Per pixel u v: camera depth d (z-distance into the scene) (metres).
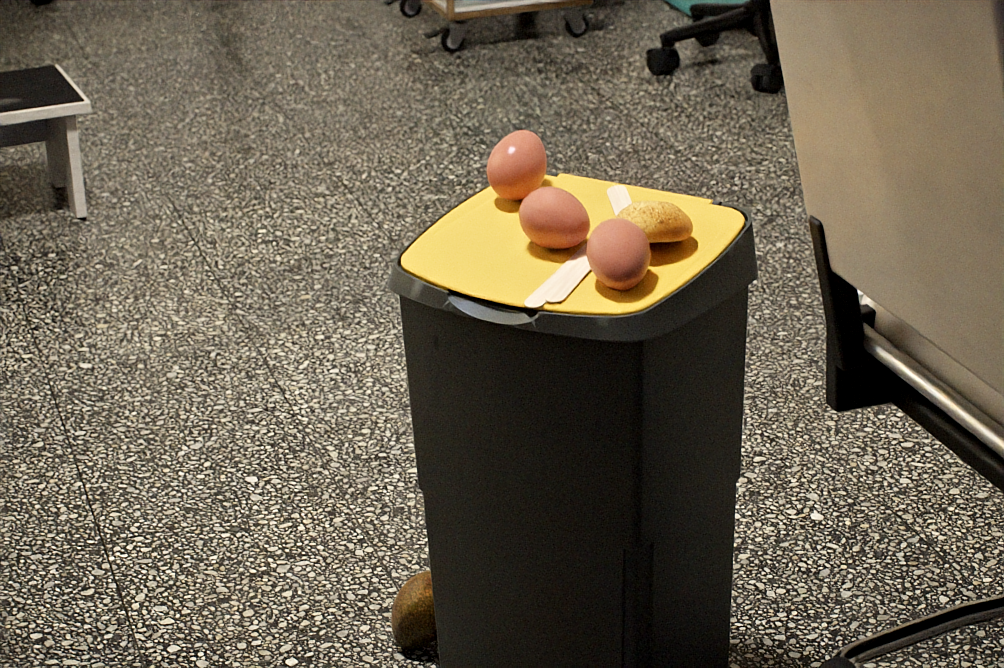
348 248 3.692
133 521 2.788
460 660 2.353
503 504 2.229
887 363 1.889
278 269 3.614
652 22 4.994
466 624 2.326
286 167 4.122
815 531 2.676
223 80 4.709
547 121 4.317
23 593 2.625
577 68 4.664
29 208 3.969
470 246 2.242
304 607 2.561
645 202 2.168
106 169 4.163
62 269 3.663
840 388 1.972
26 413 3.118
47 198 4.017
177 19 5.232
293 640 2.492
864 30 1.666
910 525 2.679
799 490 2.780
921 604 2.500
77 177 3.869
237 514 2.792
